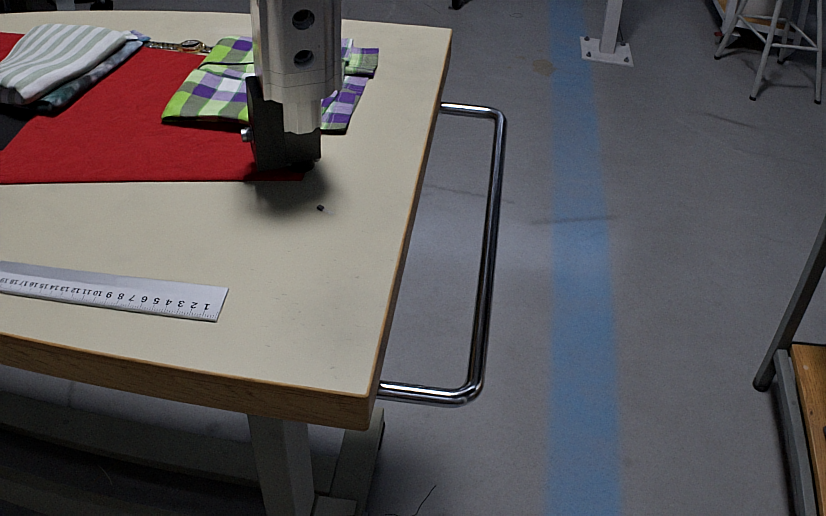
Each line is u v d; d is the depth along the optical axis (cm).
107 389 149.6
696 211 201.8
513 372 158.2
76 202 67.9
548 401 152.7
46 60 82.5
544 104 239.7
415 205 72.6
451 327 167.1
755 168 219.6
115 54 87.0
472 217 195.7
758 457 141.9
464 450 143.3
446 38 94.8
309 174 72.1
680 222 197.8
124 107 80.1
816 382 137.5
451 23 282.0
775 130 237.9
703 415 150.2
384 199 69.6
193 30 95.2
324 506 93.4
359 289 60.9
